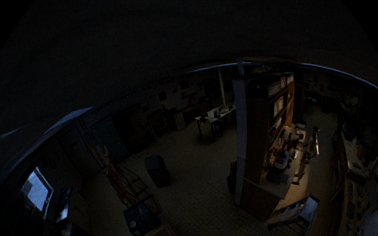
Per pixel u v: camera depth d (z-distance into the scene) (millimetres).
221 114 3890
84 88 372
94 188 3263
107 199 2770
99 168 4136
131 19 103
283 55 691
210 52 600
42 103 166
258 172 1234
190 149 3970
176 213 2174
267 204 1309
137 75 801
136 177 3375
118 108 4014
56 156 2437
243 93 948
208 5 106
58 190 1886
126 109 4023
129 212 1556
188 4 100
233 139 3856
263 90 819
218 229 1712
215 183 2599
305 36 148
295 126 2328
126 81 888
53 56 66
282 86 1057
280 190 1129
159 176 2655
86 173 3795
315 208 794
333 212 866
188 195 2498
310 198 937
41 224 684
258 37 282
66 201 1642
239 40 348
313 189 1523
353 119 1605
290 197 1682
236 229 1616
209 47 456
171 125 5466
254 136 1079
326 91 3622
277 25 148
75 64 142
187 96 5510
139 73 738
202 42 352
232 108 4011
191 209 2188
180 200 2429
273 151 1692
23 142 239
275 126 1374
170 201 2455
